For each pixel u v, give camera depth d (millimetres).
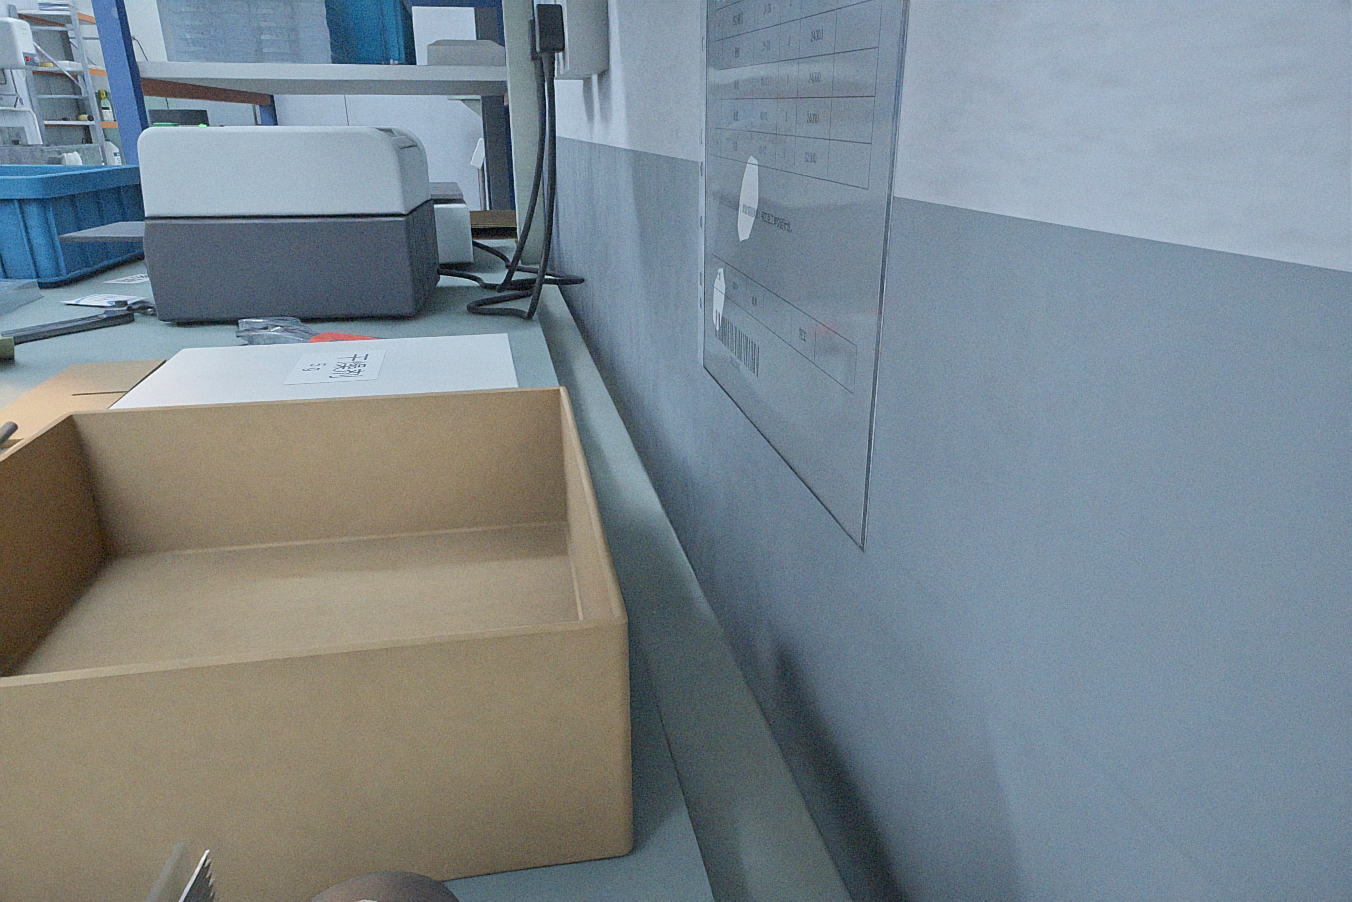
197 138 781
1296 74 125
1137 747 166
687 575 436
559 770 218
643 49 593
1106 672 172
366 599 349
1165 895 162
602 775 221
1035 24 181
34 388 621
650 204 607
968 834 231
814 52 295
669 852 231
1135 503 161
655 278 608
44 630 332
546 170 1560
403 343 496
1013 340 194
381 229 820
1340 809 127
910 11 231
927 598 243
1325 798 129
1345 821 126
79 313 895
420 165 941
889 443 260
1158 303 152
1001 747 212
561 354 854
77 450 368
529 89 1320
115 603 349
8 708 191
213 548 391
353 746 207
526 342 767
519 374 670
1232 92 135
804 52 303
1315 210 124
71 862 205
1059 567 184
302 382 422
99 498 377
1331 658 126
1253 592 138
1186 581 151
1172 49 146
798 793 296
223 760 203
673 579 433
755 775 303
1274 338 131
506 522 409
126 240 836
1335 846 128
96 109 7368
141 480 377
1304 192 125
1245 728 141
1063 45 172
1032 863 203
